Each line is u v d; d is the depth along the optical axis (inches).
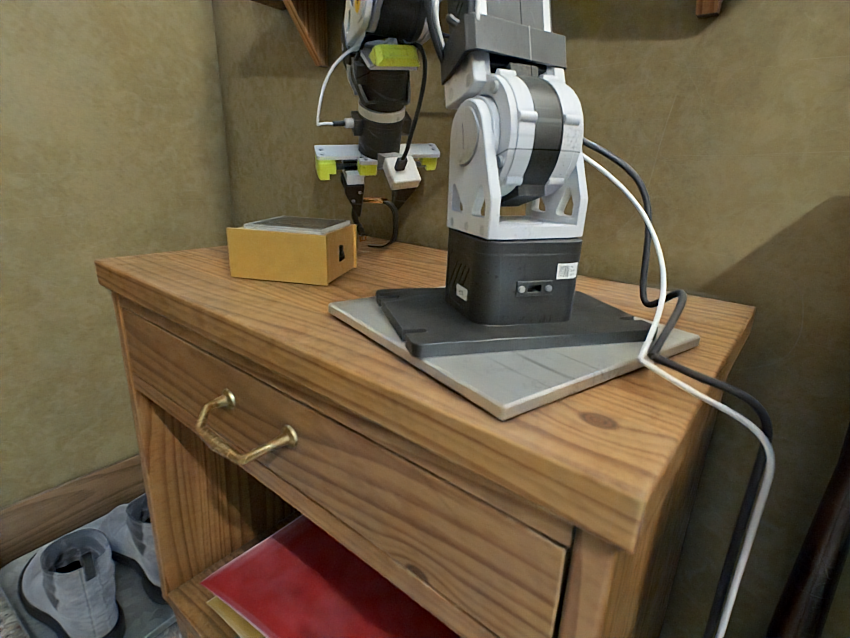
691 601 23.66
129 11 33.35
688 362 12.79
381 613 21.03
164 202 37.76
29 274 32.43
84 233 34.22
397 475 11.76
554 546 9.20
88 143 33.21
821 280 17.75
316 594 21.91
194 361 17.86
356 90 21.70
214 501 27.89
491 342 11.71
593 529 8.16
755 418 20.08
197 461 26.38
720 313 17.33
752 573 21.59
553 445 8.72
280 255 18.58
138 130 35.30
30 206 31.65
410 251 26.48
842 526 17.03
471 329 12.34
